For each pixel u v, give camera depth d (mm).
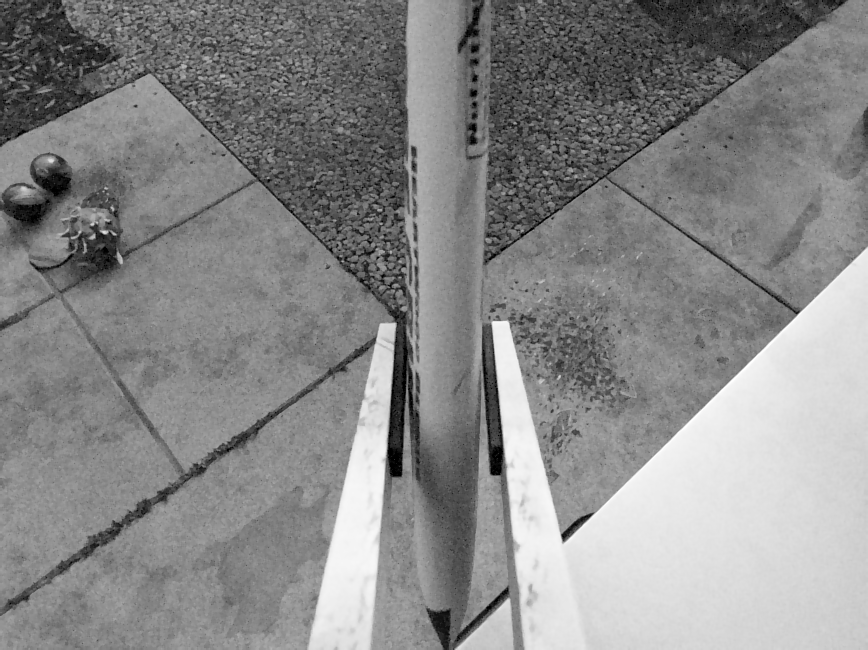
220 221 1414
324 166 1497
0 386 1211
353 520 102
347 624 89
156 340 1257
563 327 1255
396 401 124
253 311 1288
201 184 1473
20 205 1365
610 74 1650
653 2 1810
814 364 211
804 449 196
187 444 1143
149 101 1627
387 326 139
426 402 119
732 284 1301
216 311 1290
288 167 1497
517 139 1532
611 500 189
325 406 1176
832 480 190
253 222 1410
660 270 1322
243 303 1299
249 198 1448
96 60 1718
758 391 206
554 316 1269
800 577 177
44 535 1065
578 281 1312
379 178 1474
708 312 1265
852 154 1484
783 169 1464
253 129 1567
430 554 131
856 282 227
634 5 1803
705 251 1346
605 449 1123
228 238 1388
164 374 1217
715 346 1227
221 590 1014
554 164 1487
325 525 1064
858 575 177
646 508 187
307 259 1354
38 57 1732
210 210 1431
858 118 1546
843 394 205
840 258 1330
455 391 117
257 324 1272
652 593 175
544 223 1393
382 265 1343
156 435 1159
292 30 1772
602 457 1116
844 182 1440
